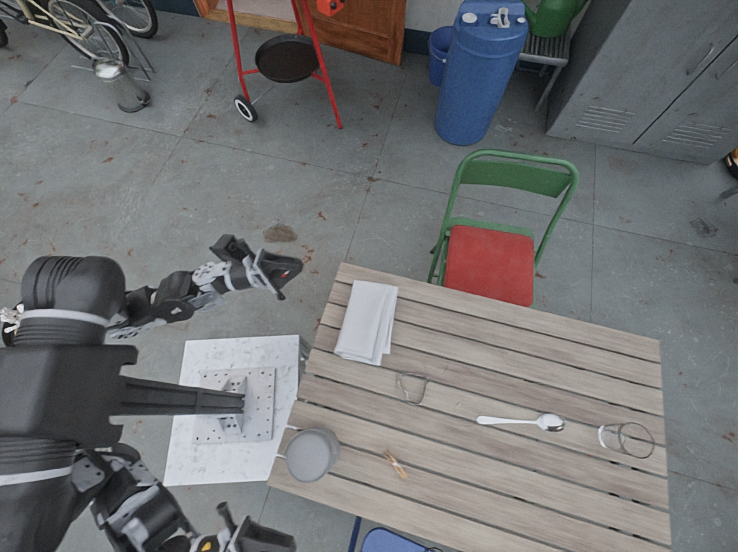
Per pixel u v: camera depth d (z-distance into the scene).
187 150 2.141
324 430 0.802
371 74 2.377
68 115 2.274
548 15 1.851
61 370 0.425
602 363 0.903
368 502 0.792
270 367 1.155
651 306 1.699
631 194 1.956
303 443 0.694
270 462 1.045
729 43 1.480
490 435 0.841
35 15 2.232
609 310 1.695
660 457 0.817
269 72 1.980
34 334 0.449
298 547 1.347
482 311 0.964
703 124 1.805
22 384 0.401
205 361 1.167
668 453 1.450
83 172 2.088
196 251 1.864
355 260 1.826
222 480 1.029
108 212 1.972
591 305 1.706
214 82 2.373
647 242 1.836
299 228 1.908
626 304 1.705
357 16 2.219
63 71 2.442
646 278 1.757
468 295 0.983
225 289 0.695
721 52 1.512
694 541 1.333
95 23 2.073
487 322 0.951
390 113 2.232
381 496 0.796
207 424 1.080
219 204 1.980
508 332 0.939
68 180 2.066
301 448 0.689
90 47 2.538
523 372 0.898
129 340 1.679
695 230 1.859
